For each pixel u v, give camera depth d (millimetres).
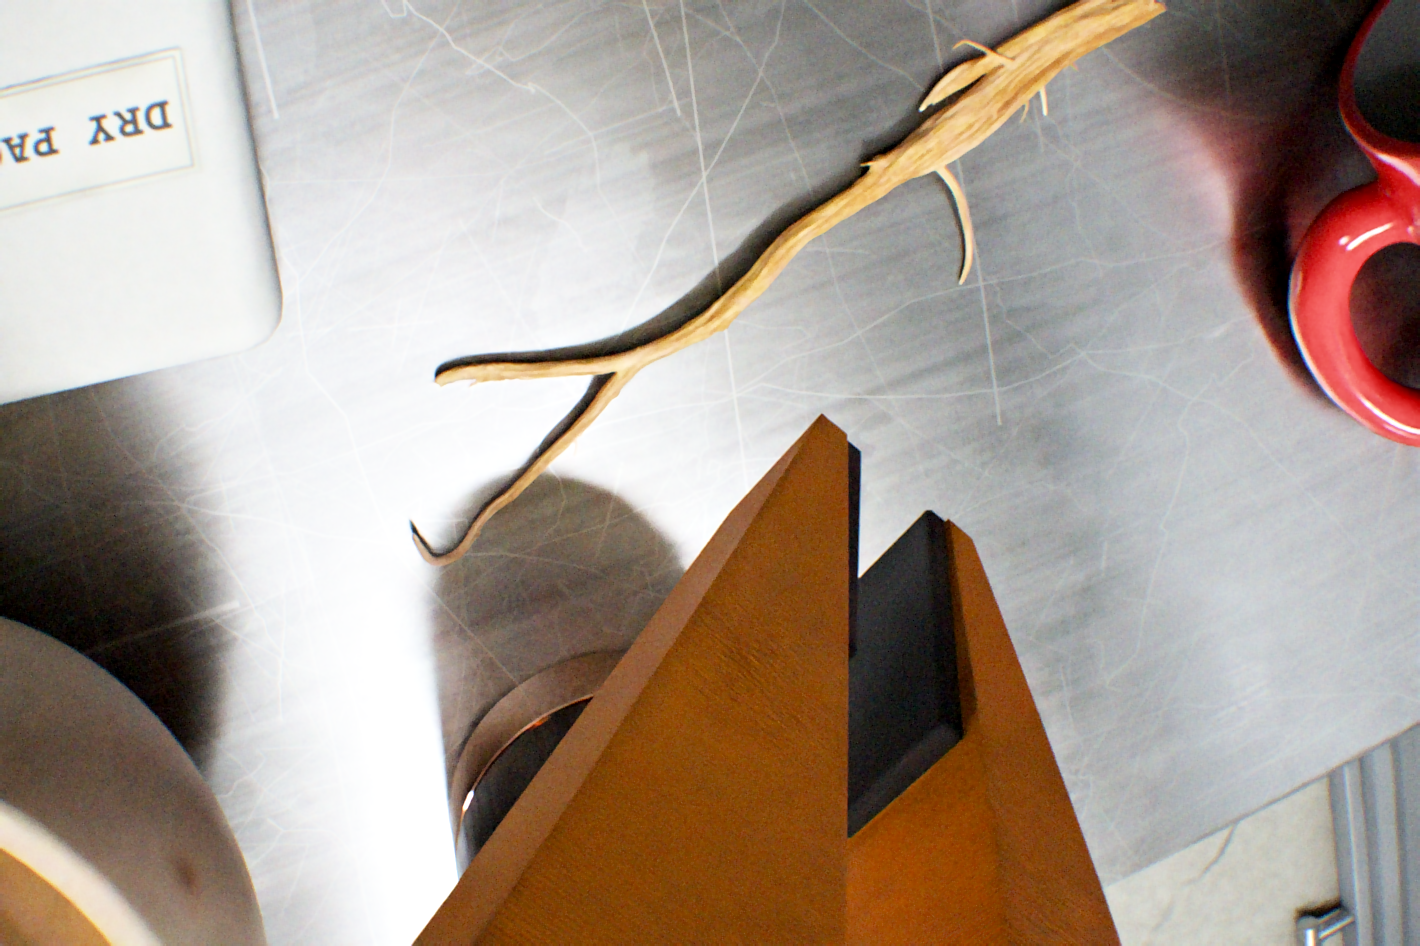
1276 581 278
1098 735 280
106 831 172
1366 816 1279
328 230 226
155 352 211
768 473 117
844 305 245
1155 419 263
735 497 251
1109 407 260
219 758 247
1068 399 258
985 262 248
